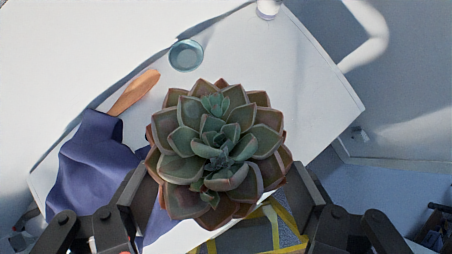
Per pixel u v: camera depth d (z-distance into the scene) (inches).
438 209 40.21
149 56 14.41
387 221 2.32
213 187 3.29
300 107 14.92
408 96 18.62
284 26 15.66
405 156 23.97
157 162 3.84
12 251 17.52
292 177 3.88
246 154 3.43
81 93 11.84
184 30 14.46
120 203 2.70
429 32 12.01
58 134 13.19
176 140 3.62
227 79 14.80
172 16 12.03
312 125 14.82
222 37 15.18
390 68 19.04
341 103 15.21
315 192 3.15
